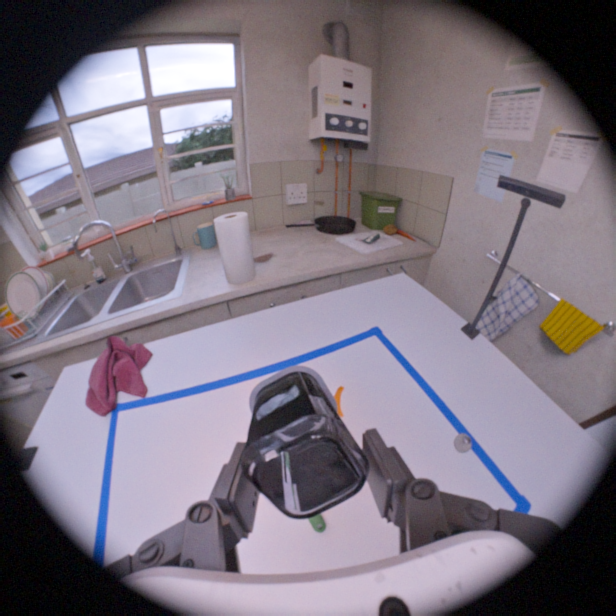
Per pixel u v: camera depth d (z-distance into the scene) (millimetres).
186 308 619
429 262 1057
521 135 385
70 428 272
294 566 167
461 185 717
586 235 316
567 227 365
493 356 484
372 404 418
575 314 360
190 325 681
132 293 813
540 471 210
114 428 309
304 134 911
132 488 222
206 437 345
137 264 908
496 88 370
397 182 1075
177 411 382
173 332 663
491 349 507
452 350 523
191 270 795
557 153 312
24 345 381
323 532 212
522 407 336
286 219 1181
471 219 738
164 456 292
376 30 577
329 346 559
